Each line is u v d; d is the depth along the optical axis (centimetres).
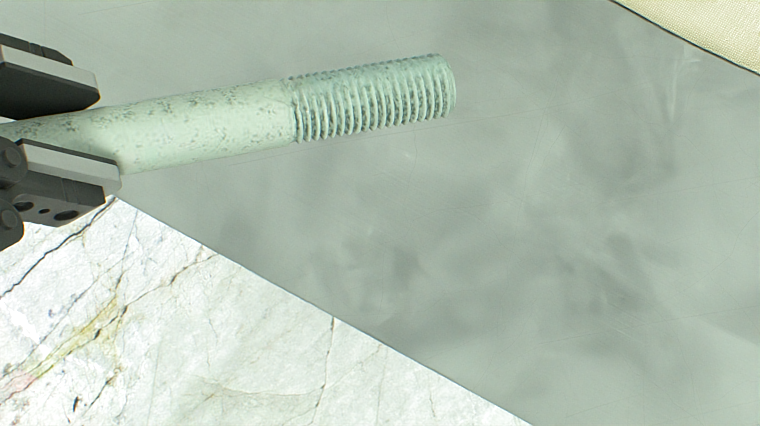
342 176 73.4
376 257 72.1
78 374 70.5
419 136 74.0
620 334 70.6
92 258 72.2
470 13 76.0
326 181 73.3
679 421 69.3
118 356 70.7
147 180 73.6
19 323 71.3
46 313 71.4
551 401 69.7
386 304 71.3
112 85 75.2
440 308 71.2
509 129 74.0
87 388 70.2
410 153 73.7
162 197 73.3
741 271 71.4
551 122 74.0
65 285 71.8
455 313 71.1
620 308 71.0
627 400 69.6
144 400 70.0
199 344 70.8
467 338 70.7
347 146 73.9
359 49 75.5
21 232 40.5
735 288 71.2
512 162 73.4
